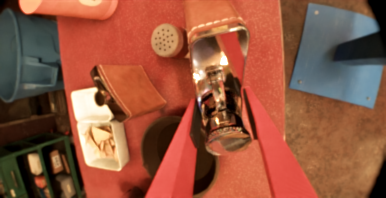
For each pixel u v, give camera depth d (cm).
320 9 91.3
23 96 106.6
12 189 126.2
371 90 86.2
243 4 27.4
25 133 181.6
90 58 42.8
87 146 44.5
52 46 106.3
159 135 37.2
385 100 83.7
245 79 29.1
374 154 89.7
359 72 87.9
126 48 37.9
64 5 27.5
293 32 100.5
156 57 35.2
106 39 39.8
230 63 7.1
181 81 33.8
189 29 7.0
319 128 102.4
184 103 34.3
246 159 31.1
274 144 5.9
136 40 36.5
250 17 27.3
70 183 185.1
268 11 26.1
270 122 6.9
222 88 7.3
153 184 6.1
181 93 34.2
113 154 41.4
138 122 39.7
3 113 160.9
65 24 45.2
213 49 6.6
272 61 27.0
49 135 193.9
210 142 8.6
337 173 100.9
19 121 168.4
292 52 102.6
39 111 197.6
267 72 27.6
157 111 37.1
